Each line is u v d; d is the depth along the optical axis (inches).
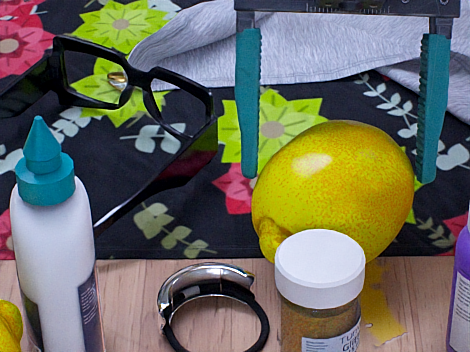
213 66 34.08
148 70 33.69
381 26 35.49
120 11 36.48
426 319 26.72
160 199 29.90
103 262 28.29
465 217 29.18
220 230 29.00
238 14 26.76
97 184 30.38
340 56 33.97
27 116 32.59
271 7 26.27
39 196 23.12
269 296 27.36
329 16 35.95
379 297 27.26
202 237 28.83
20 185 23.22
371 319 26.75
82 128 32.14
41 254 23.09
